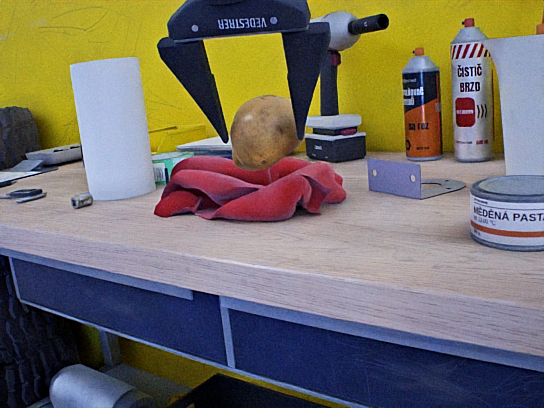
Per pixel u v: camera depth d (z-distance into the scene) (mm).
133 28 1489
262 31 459
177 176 737
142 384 1676
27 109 1751
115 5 1510
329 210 691
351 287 458
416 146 964
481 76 875
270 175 728
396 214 640
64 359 1818
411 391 518
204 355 688
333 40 975
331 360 567
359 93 1137
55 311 894
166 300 706
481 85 879
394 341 483
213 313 658
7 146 1578
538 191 480
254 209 660
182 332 703
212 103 526
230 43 1304
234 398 1348
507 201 472
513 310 380
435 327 420
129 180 907
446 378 492
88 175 920
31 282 921
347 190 795
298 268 496
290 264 509
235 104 1340
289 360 603
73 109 1740
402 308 434
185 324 695
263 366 630
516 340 383
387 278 450
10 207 939
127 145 896
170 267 592
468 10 965
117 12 1512
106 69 861
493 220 485
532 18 904
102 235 683
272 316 564
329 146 1036
